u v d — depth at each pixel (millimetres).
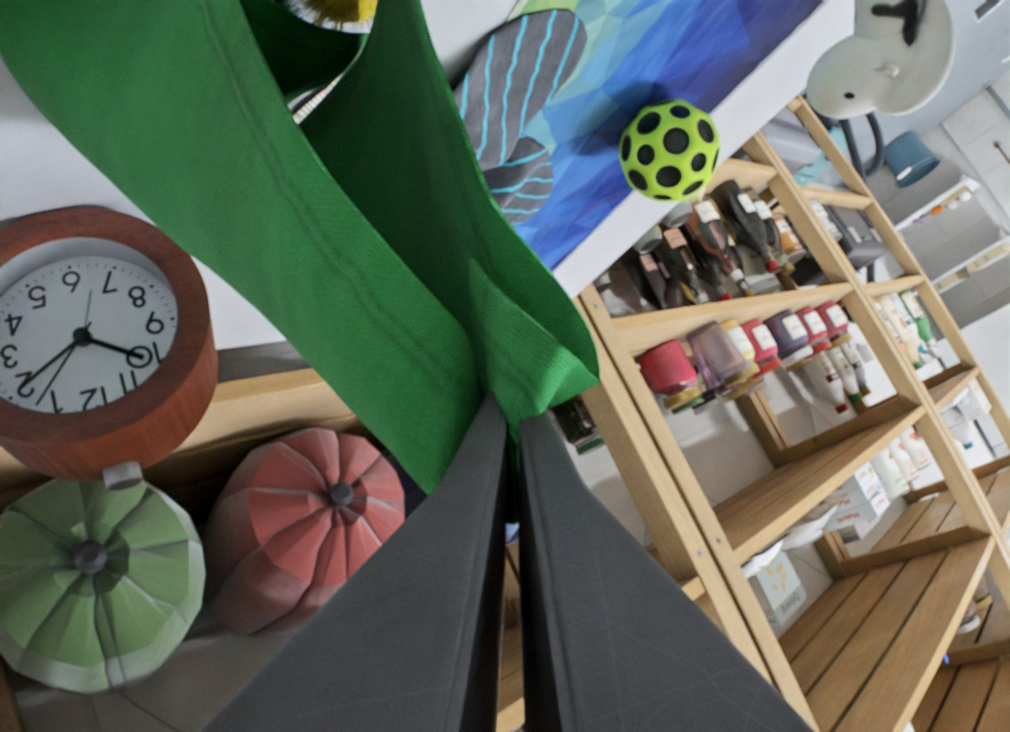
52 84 151
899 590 1221
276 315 112
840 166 1977
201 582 477
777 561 1145
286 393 519
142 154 131
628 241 556
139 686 699
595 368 93
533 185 389
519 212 412
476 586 53
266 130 92
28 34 145
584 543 57
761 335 1145
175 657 736
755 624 681
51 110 157
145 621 407
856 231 1750
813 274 1747
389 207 154
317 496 534
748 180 1447
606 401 733
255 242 103
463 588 52
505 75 285
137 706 682
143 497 445
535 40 271
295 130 86
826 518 914
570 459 72
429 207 128
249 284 115
